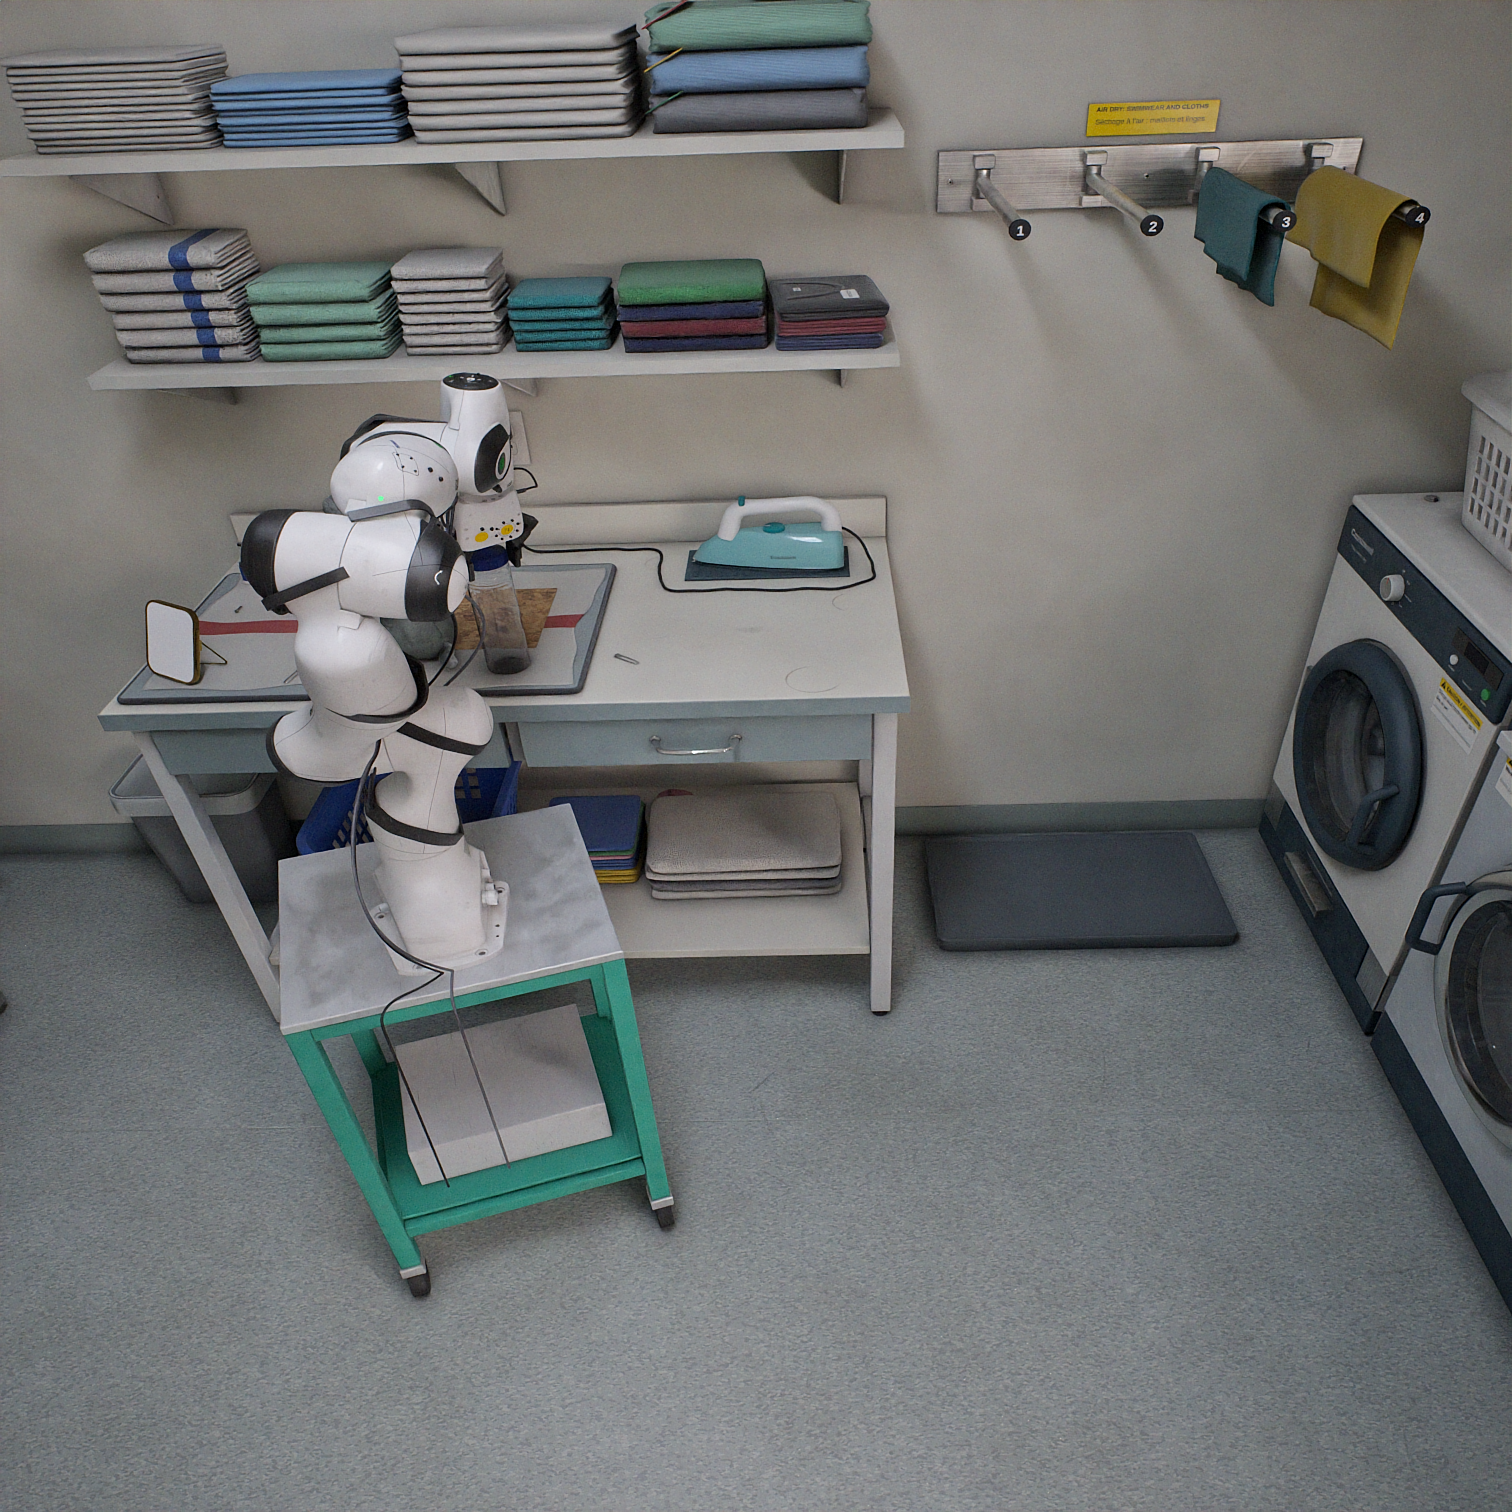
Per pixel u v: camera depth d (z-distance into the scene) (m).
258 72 1.907
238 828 2.663
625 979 1.669
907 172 2.000
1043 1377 1.845
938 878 2.782
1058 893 2.726
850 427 2.289
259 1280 2.020
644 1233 2.073
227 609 2.205
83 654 2.629
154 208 1.990
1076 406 2.262
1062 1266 1.998
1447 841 2.036
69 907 2.840
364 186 2.015
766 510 2.236
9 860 2.998
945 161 1.977
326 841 2.384
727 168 1.996
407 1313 1.963
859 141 1.706
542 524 2.400
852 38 1.661
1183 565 2.483
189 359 1.967
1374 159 1.988
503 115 1.702
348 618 1.249
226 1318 1.965
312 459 2.332
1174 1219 2.065
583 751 1.995
